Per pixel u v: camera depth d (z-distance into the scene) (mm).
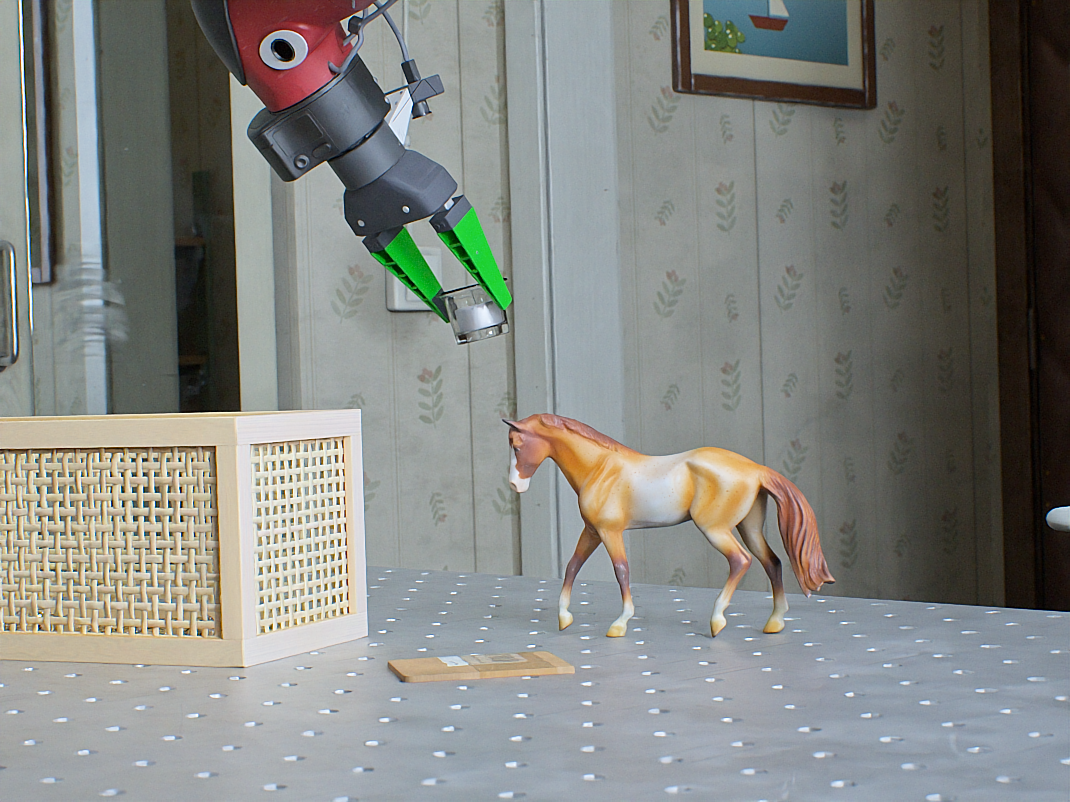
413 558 2888
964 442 3670
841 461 3448
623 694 1246
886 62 3536
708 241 3242
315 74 1697
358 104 1717
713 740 1087
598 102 2991
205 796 983
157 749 1111
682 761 1032
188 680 1359
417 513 2894
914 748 1048
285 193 2775
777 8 3338
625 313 3121
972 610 1597
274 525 1575
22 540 1486
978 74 3707
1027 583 3657
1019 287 3649
